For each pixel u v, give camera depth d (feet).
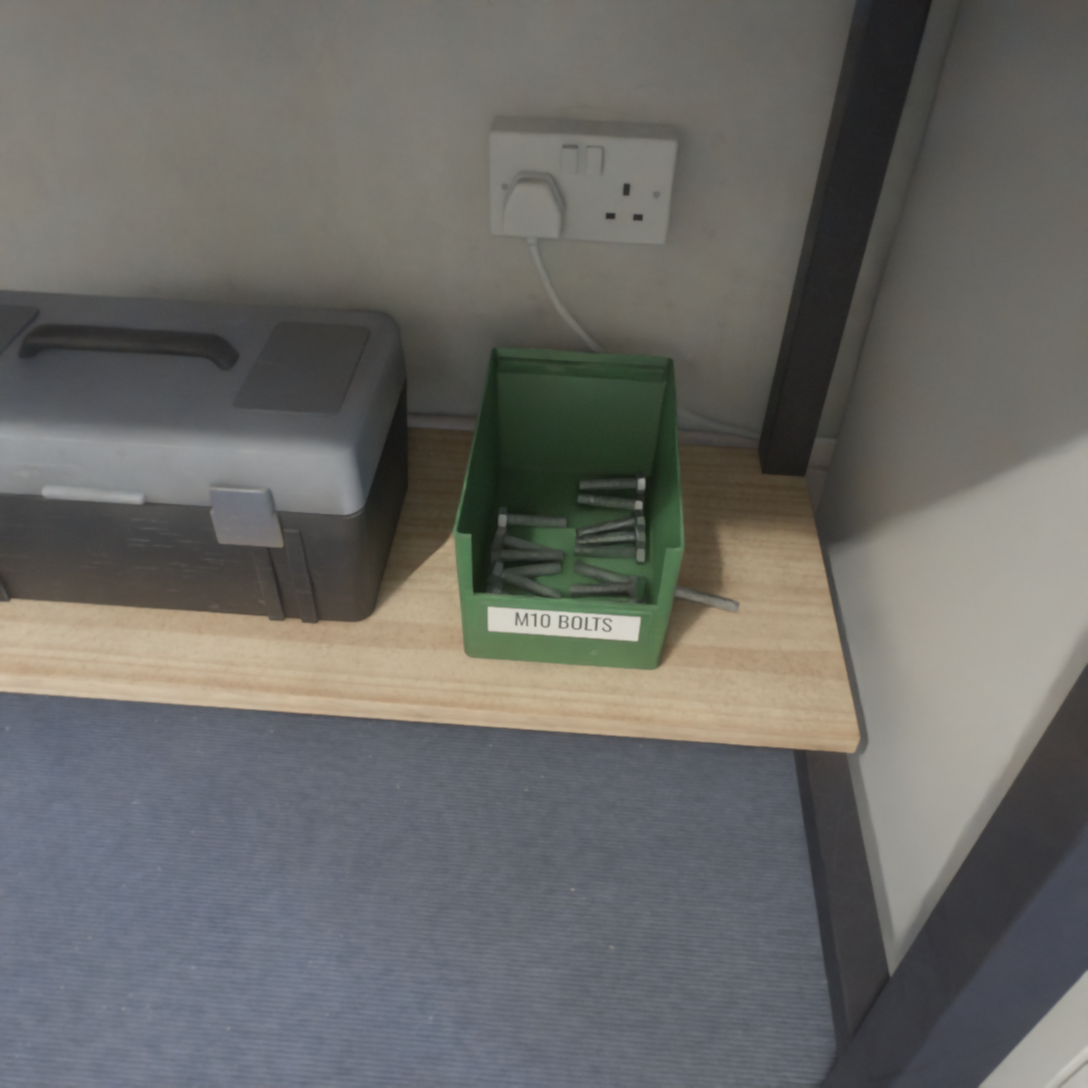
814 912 2.512
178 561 2.262
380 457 2.286
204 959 2.378
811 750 2.215
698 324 2.885
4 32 2.460
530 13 2.346
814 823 2.088
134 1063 2.199
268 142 2.604
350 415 2.096
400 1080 2.188
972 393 2.000
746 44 2.360
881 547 2.529
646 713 2.207
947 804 1.989
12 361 2.209
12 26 2.449
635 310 2.868
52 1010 2.279
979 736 1.857
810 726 2.192
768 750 2.885
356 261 2.822
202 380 2.172
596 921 2.478
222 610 2.381
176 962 2.371
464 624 2.227
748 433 3.054
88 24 2.434
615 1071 2.214
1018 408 1.783
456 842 2.632
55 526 2.205
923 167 2.397
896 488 2.441
